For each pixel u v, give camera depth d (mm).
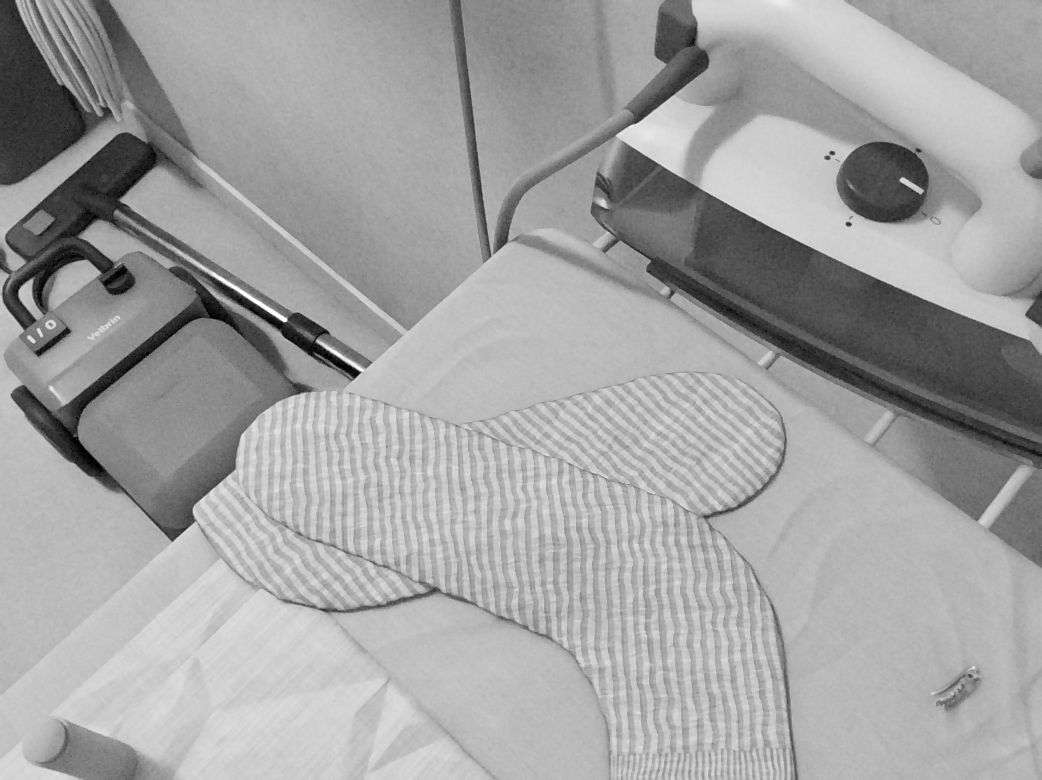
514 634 406
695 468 433
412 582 413
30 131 1604
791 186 434
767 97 458
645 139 455
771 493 431
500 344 469
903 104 375
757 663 394
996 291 406
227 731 391
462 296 482
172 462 1175
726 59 434
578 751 385
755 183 438
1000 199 371
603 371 461
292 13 966
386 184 1096
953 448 695
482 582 410
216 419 1199
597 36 660
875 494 430
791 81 462
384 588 412
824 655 399
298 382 1465
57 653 409
